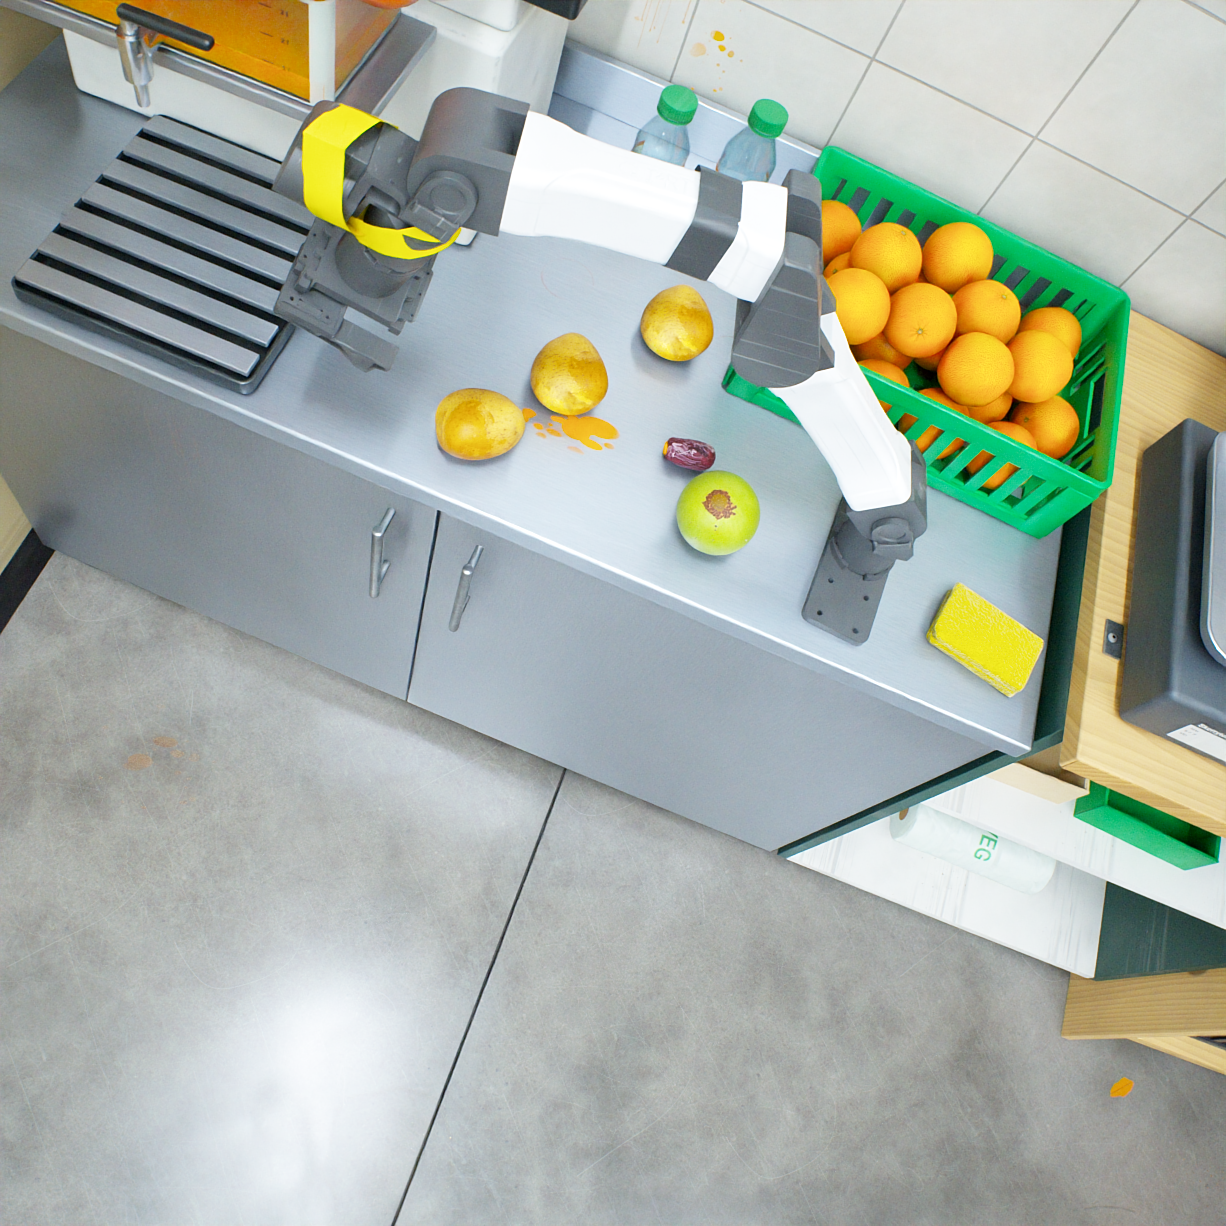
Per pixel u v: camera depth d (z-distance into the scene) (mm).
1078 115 1015
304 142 619
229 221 982
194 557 1365
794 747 1221
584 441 1005
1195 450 995
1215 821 928
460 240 1058
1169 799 924
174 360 925
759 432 1059
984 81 1022
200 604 1530
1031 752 1025
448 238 651
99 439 1143
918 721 1052
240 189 1001
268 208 999
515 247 1086
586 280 1089
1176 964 1466
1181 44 914
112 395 1038
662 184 630
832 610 979
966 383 987
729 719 1215
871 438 809
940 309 984
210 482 1140
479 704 1479
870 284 973
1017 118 1044
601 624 1110
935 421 993
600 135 1186
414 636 1334
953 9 969
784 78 1101
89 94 1047
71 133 1021
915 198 1112
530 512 960
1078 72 977
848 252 1103
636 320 1082
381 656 1446
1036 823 1310
